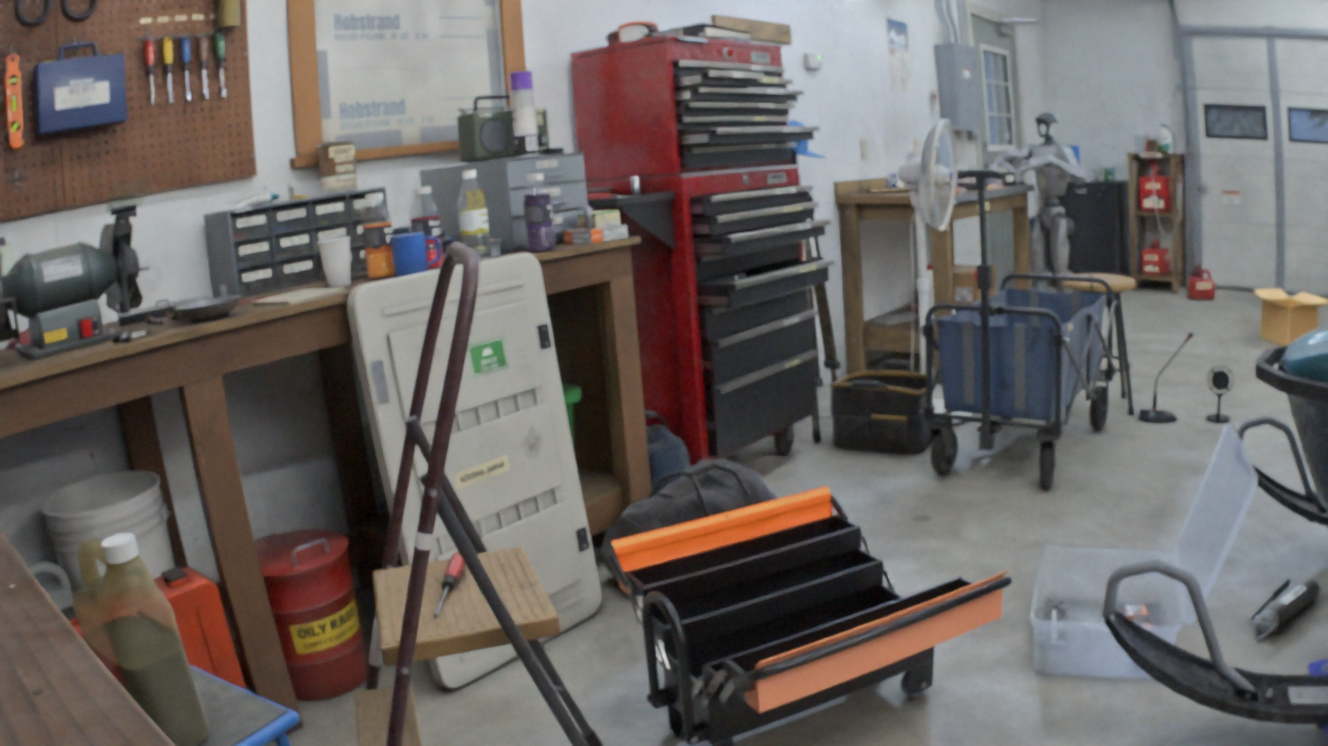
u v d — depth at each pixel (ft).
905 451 11.421
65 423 6.333
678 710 6.166
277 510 8.001
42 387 4.681
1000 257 21.096
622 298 8.618
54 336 5.042
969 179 17.214
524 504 7.392
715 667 5.487
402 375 6.498
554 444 7.600
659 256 9.994
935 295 14.307
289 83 7.605
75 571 5.564
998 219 20.869
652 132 9.599
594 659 7.236
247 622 5.938
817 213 14.558
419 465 6.601
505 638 4.369
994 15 20.059
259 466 7.825
